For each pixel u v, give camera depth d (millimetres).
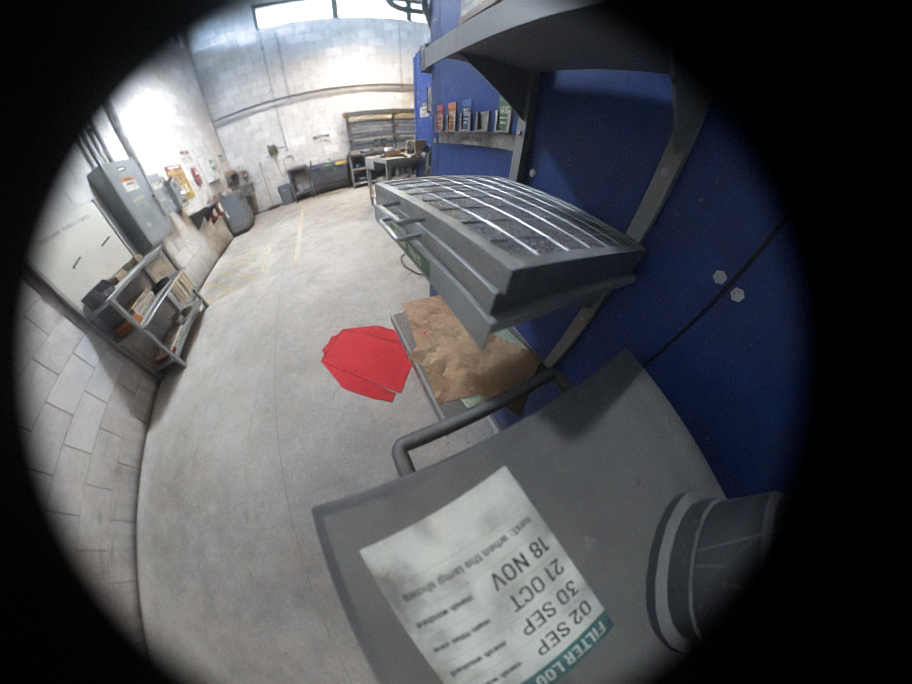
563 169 288
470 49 145
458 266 200
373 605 106
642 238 212
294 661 358
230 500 798
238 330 1544
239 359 1356
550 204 285
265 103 2268
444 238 209
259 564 630
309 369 1288
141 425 921
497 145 396
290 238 2647
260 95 2076
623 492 139
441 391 523
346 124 3390
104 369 682
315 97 2604
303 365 1307
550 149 285
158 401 1125
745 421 109
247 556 642
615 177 209
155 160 997
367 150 3788
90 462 422
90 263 533
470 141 465
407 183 337
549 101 215
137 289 1060
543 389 623
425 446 1010
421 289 1705
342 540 138
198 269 2088
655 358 263
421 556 131
